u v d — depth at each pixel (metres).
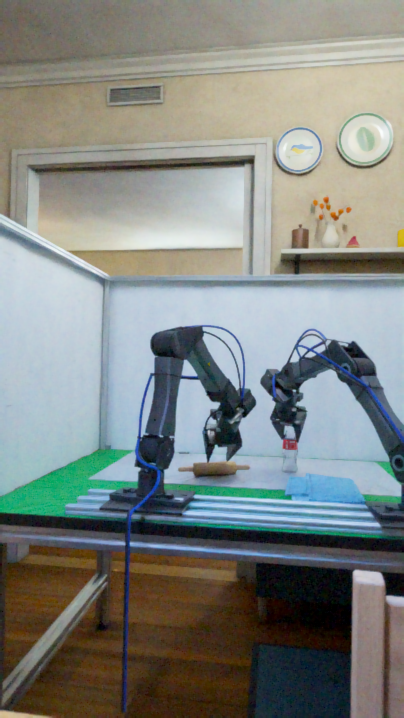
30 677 1.333
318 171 2.388
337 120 2.380
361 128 2.350
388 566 1.022
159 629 1.948
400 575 1.908
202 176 4.038
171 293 1.987
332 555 1.048
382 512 1.071
